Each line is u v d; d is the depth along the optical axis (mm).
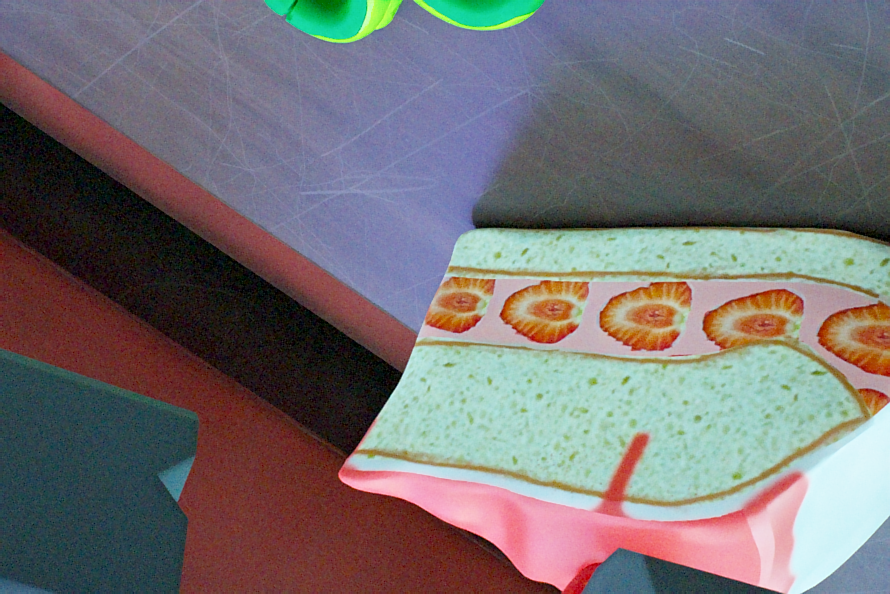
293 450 863
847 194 271
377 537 864
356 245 343
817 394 254
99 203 923
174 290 925
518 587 900
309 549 838
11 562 55
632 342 279
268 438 858
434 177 313
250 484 838
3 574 54
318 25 277
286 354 945
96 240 913
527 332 292
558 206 305
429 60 286
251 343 936
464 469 276
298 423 882
